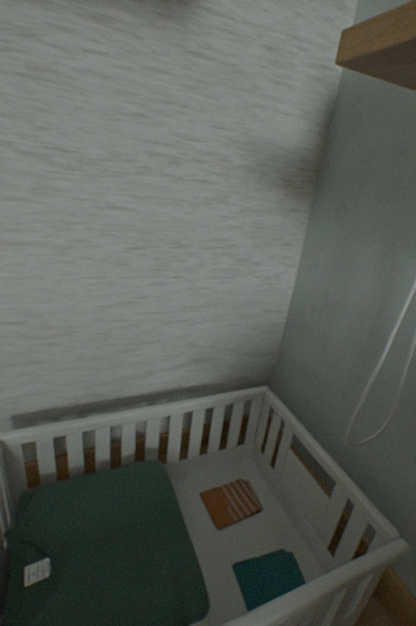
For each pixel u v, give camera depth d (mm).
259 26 499
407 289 491
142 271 582
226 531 619
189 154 534
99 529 488
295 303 732
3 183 453
